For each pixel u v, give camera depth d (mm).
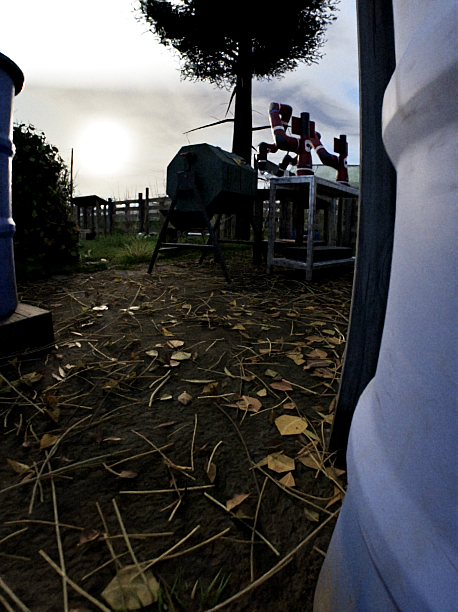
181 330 1324
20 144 2406
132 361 955
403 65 133
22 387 772
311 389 855
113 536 363
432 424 129
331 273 2987
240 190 2525
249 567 347
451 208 122
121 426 660
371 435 200
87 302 1716
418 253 156
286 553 367
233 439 639
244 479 521
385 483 158
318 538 389
